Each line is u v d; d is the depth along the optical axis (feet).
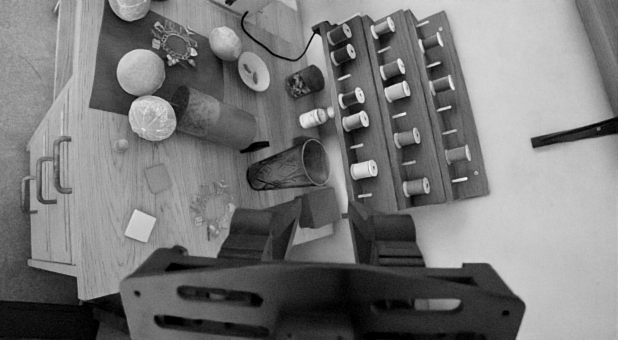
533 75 1.906
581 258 1.705
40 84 3.072
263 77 2.394
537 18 1.889
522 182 1.932
